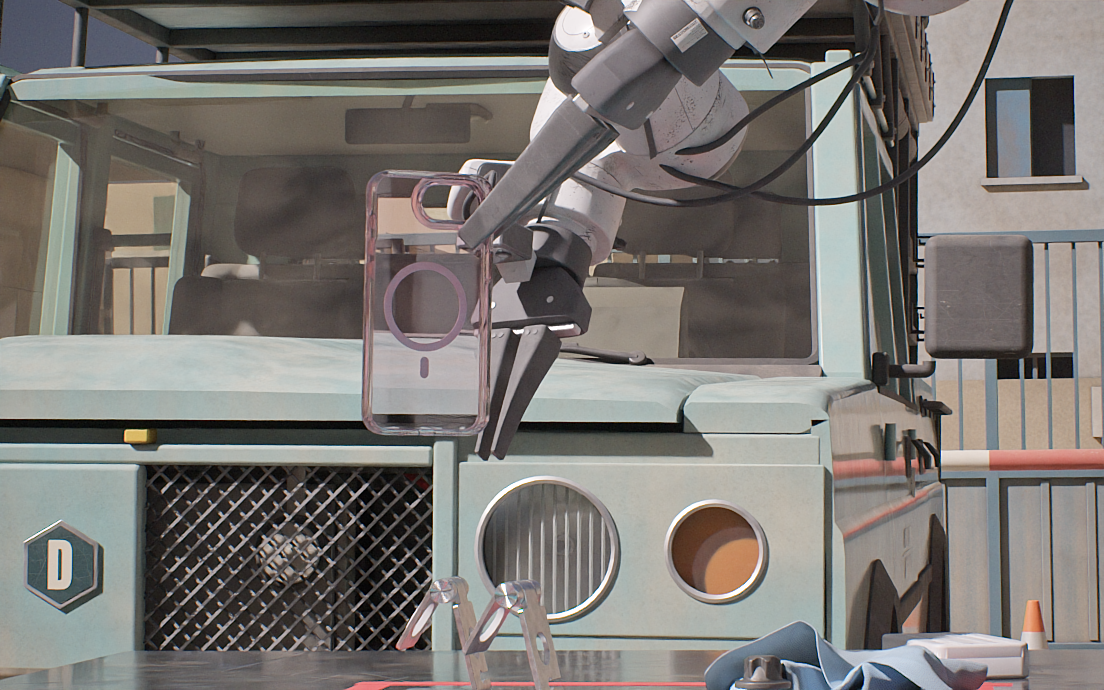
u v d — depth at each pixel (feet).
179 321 19.330
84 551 10.863
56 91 17.289
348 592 10.763
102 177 19.265
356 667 7.715
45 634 10.889
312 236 19.585
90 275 19.196
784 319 18.938
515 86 16.843
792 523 10.480
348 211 19.698
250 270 21.705
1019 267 14.965
